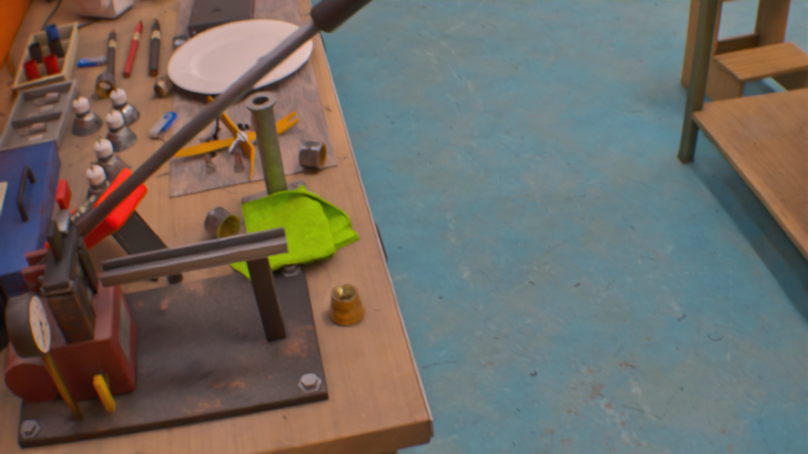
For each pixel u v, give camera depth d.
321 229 0.896
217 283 0.856
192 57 1.239
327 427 0.722
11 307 0.617
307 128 1.088
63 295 0.654
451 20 3.233
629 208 2.284
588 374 1.844
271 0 1.419
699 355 1.857
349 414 0.732
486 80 2.856
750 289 2.007
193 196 0.994
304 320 0.809
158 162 0.724
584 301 2.022
